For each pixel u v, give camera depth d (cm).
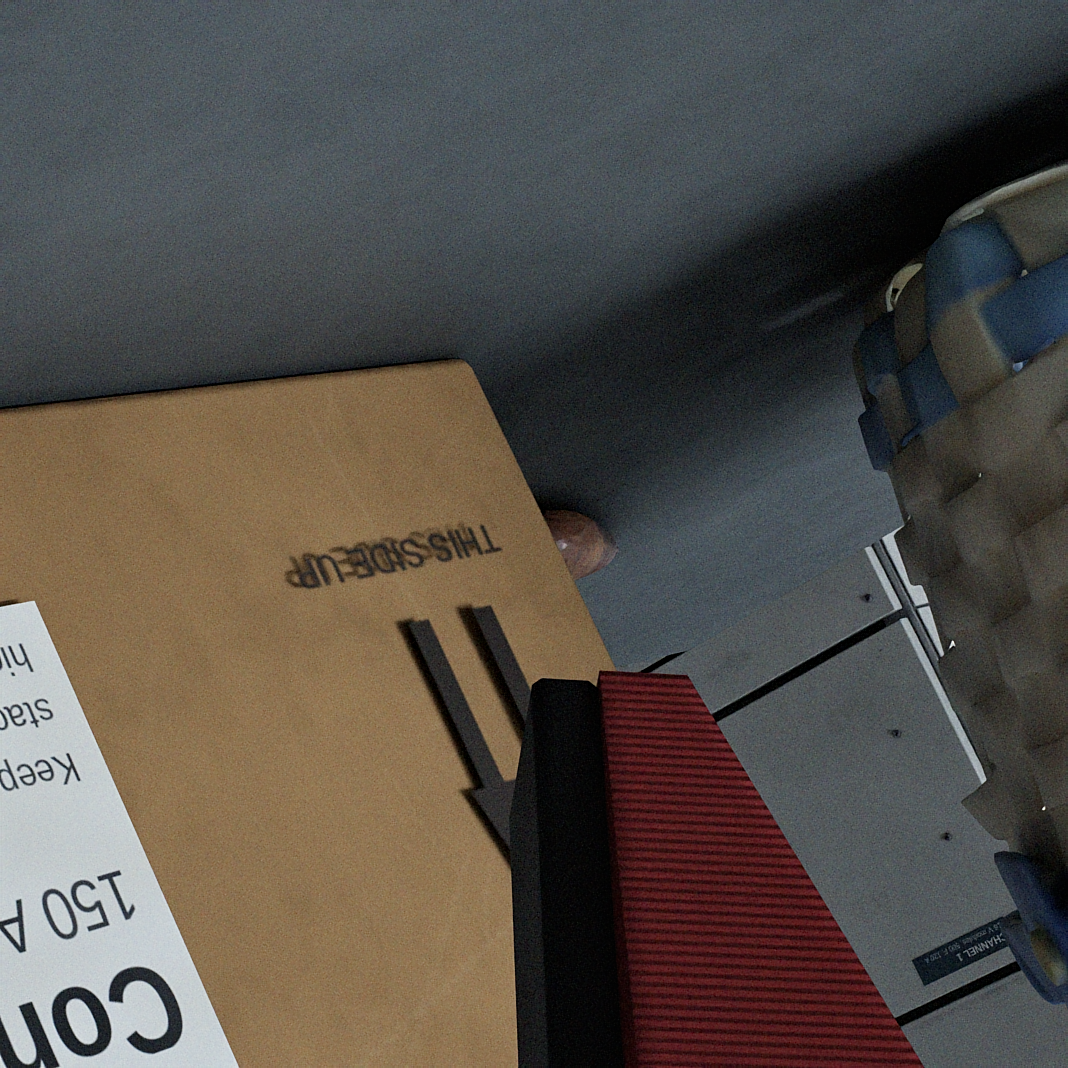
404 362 41.6
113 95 28.3
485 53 31.7
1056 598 42.9
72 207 30.5
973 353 42.6
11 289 31.9
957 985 308.5
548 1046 7.9
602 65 33.7
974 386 43.0
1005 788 48.4
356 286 37.3
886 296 47.0
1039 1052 303.9
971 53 39.9
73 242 31.4
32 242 30.9
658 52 34.1
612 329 45.1
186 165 30.8
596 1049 7.8
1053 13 39.9
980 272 42.2
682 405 52.3
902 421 47.4
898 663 309.1
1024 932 48.0
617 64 33.9
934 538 47.5
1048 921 45.2
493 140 34.4
